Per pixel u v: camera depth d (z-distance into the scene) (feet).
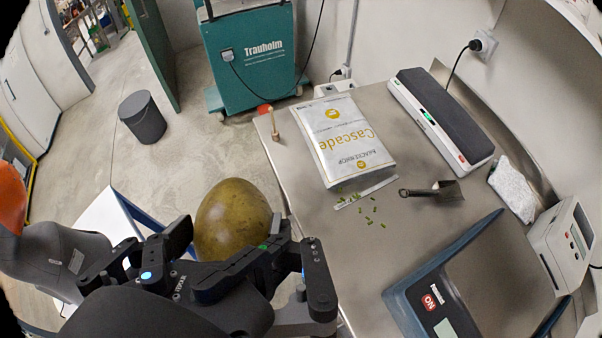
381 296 1.317
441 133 1.851
